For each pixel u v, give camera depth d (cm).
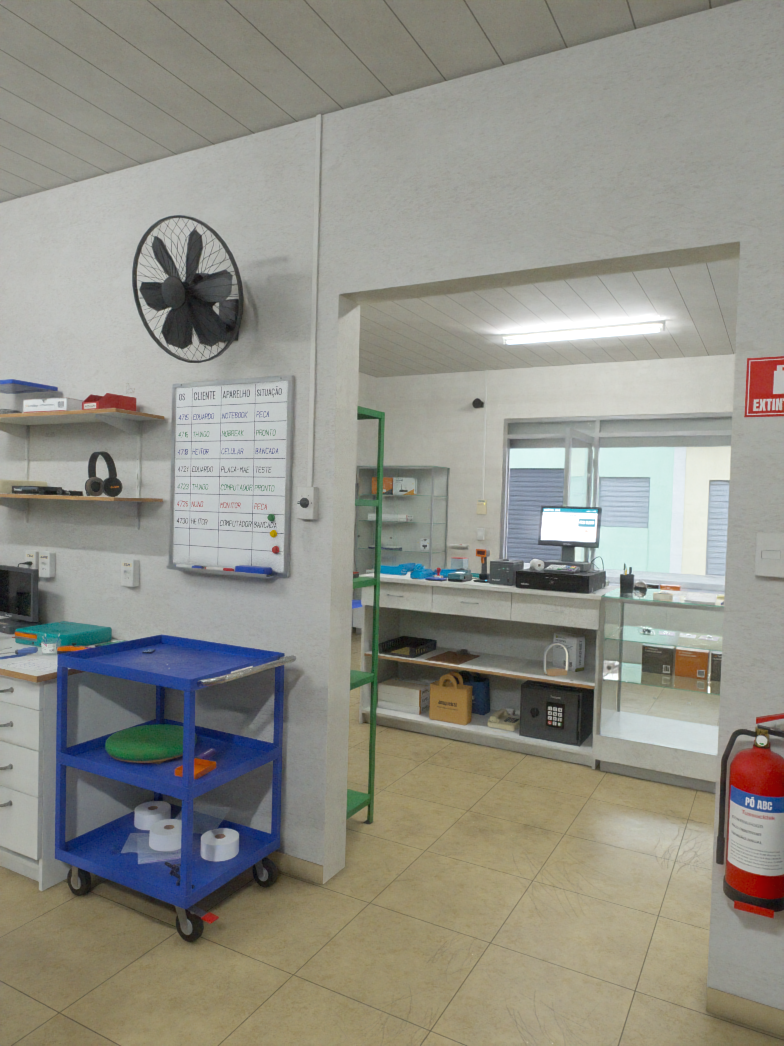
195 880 240.3
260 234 274.6
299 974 214.6
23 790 256.4
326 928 238.2
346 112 255.8
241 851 261.0
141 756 248.4
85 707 268.4
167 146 287.3
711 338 577.4
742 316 197.3
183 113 262.3
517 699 461.4
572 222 218.8
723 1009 201.5
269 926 238.3
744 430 197.5
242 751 267.2
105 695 276.2
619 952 229.8
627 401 675.4
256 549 276.3
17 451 345.3
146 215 302.7
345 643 272.5
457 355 671.4
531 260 224.9
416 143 243.0
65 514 329.7
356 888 263.4
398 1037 190.5
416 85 240.5
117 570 314.2
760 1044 191.7
